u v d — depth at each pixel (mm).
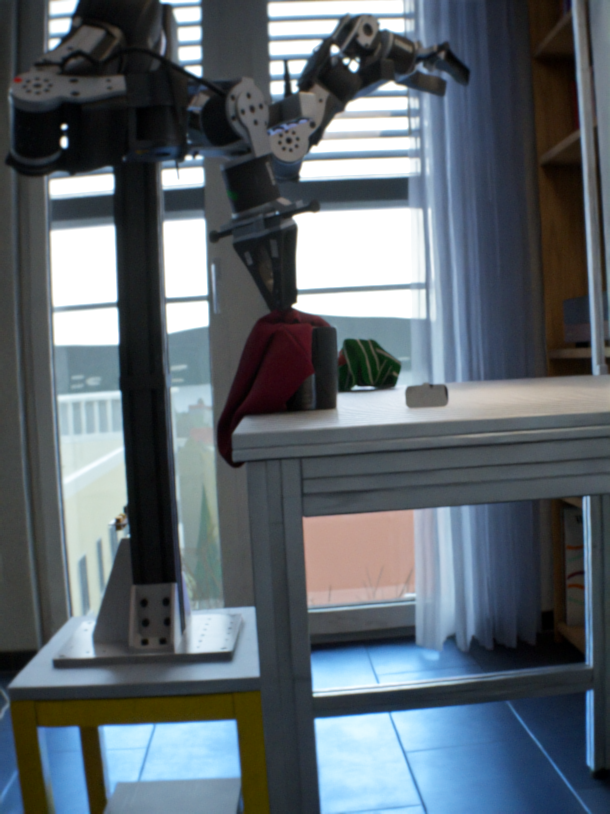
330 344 1125
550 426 830
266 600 816
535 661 2956
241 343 3189
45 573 3145
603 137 2014
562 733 2362
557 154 2855
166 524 1322
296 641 821
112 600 1321
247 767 1198
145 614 1321
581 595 3066
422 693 2011
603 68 1961
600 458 845
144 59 1163
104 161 1022
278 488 821
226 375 3169
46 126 974
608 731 2067
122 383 1303
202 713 1191
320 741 2407
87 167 1017
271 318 1115
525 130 3170
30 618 3050
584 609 3070
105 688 1176
